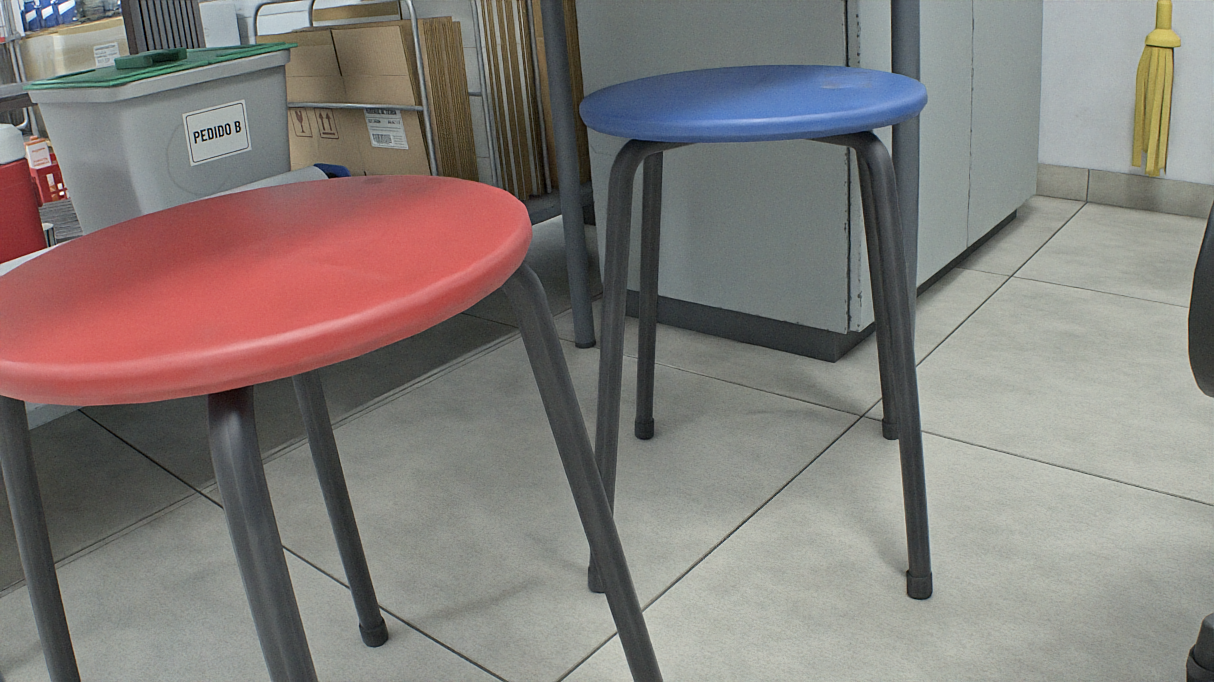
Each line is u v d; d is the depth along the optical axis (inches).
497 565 38.39
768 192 52.04
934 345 54.40
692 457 45.15
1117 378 48.40
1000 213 67.59
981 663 30.48
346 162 65.78
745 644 32.78
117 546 41.26
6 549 41.32
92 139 50.47
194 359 14.41
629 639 26.19
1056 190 80.46
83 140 51.50
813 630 33.09
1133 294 58.96
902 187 41.11
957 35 55.43
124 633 35.32
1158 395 46.19
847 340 54.14
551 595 36.31
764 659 31.97
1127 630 30.83
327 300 15.77
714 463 44.46
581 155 67.48
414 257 17.63
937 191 56.85
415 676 32.51
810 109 28.86
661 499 42.00
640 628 26.16
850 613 33.72
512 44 61.74
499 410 51.42
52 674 21.92
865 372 51.94
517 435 48.63
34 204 46.03
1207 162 71.18
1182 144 72.08
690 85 35.36
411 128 59.41
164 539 41.65
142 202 49.36
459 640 34.20
